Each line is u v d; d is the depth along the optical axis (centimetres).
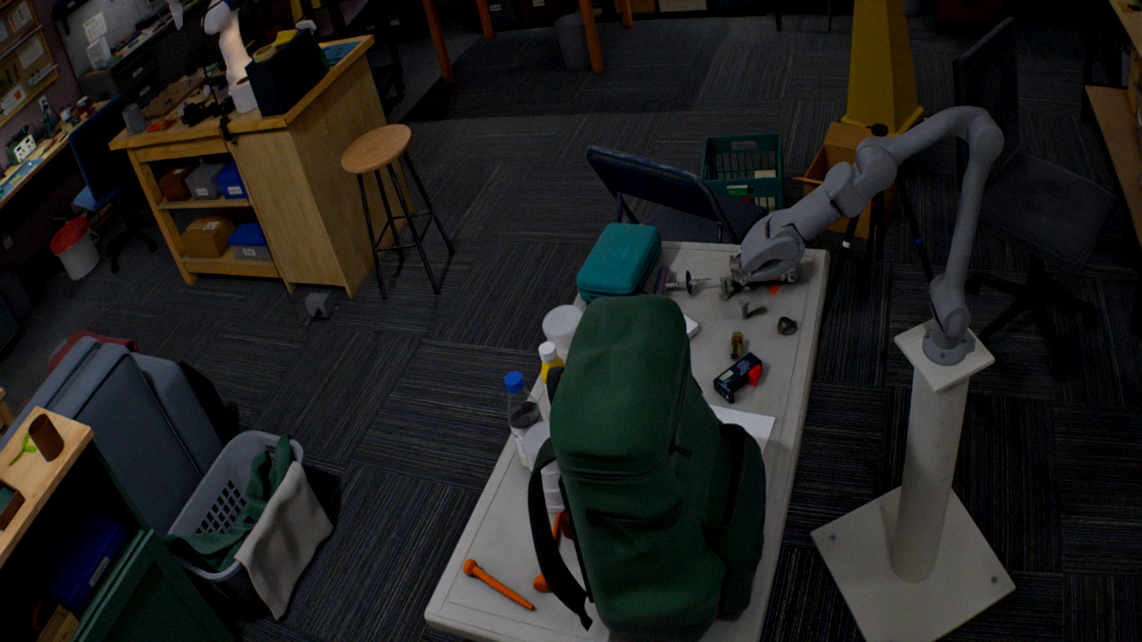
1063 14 394.0
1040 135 322.9
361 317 345.7
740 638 119.9
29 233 480.2
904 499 180.4
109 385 219.6
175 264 435.0
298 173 325.0
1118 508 184.6
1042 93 348.4
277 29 653.7
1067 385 221.9
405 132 323.3
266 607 241.1
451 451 274.3
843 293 282.3
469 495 257.9
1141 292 216.3
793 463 142.7
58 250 447.9
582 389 102.8
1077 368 225.1
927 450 165.3
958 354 151.4
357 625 229.4
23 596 182.6
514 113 455.7
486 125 453.2
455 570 143.6
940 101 362.8
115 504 195.8
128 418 226.9
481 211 384.7
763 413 152.6
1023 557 186.7
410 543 248.7
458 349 313.5
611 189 245.3
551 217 365.6
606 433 99.4
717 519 116.5
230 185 352.6
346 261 352.9
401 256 368.9
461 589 140.2
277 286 383.9
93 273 463.6
